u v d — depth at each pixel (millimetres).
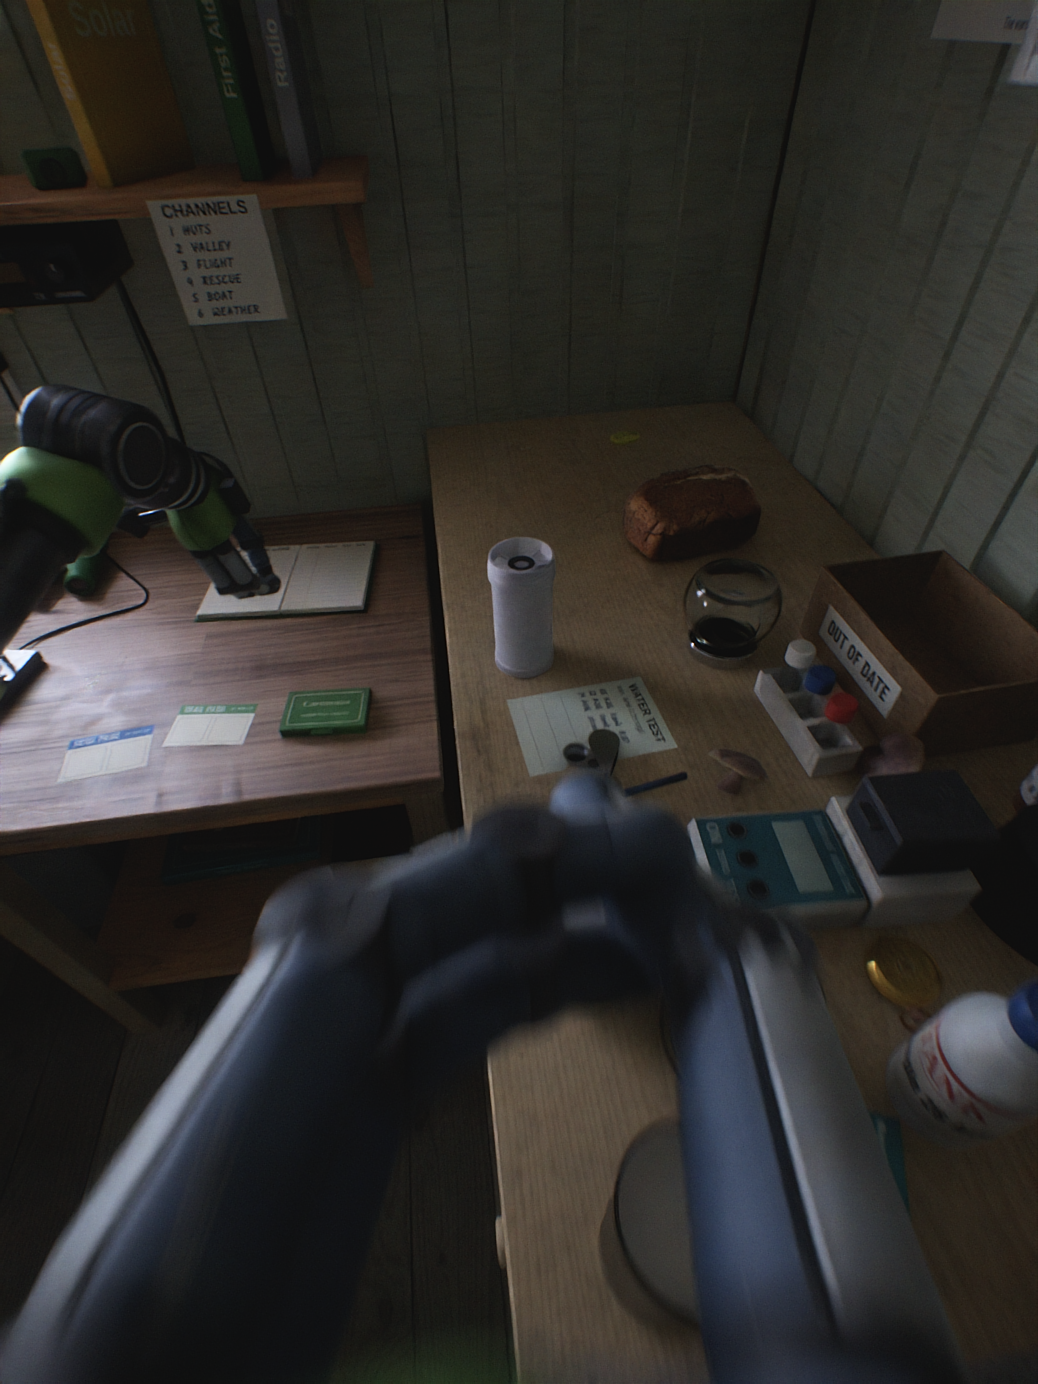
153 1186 56
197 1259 53
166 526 1269
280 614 1035
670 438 1120
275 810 801
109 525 485
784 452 1077
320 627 1014
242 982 80
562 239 1030
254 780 807
